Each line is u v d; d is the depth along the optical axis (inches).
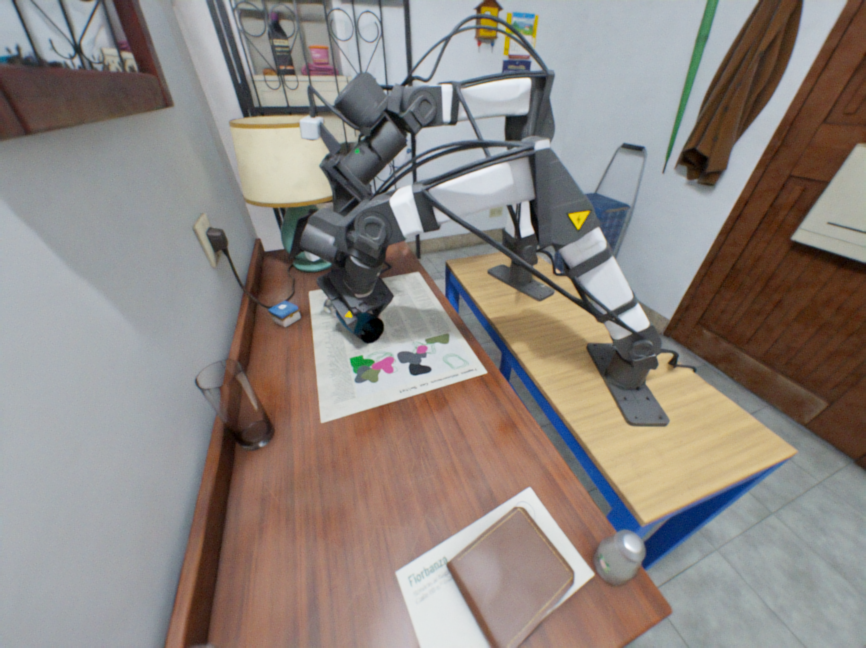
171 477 13.76
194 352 18.31
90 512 9.67
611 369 22.70
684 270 67.63
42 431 8.82
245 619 12.38
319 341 25.68
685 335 70.64
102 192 13.62
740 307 59.93
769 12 43.60
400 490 16.32
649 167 69.79
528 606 12.06
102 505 10.13
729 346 62.92
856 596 37.02
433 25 65.47
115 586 9.92
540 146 13.12
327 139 20.44
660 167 67.60
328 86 63.57
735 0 51.01
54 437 9.11
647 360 19.81
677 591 37.34
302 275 34.55
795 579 38.28
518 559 13.16
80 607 8.73
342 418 19.82
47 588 8.04
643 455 18.82
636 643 33.85
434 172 82.60
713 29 54.38
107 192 13.95
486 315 30.38
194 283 20.38
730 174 56.58
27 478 8.17
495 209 95.29
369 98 19.07
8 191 9.45
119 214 14.42
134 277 14.44
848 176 42.38
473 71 72.85
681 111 59.47
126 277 13.88
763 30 44.90
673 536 27.22
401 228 16.79
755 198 54.20
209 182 27.99
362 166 21.22
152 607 11.15
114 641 9.47
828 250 45.62
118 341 12.51
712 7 51.88
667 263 70.72
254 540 14.52
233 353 22.00
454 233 95.07
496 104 22.47
